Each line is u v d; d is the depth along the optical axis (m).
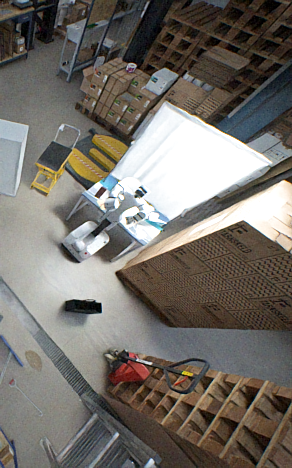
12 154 2.615
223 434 1.292
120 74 3.596
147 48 3.911
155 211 2.521
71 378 2.488
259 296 1.596
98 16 3.955
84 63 4.863
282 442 1.055
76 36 4.162
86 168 3.654
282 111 1.699
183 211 2.147
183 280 2.079
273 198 1.488
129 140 3.963
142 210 1.956
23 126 2.510
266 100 1.747
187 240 1.883
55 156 2.977
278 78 1.629
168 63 3.660
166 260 2.110
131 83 3.650
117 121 3.943
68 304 2.614
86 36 4.250
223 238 1.572
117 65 3.714
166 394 1.768
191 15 3.174
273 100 1.705
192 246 1.807
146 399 1.863
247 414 1.244
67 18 5.416
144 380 2.080
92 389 2.367
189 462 1.537
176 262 2.025
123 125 3.897
